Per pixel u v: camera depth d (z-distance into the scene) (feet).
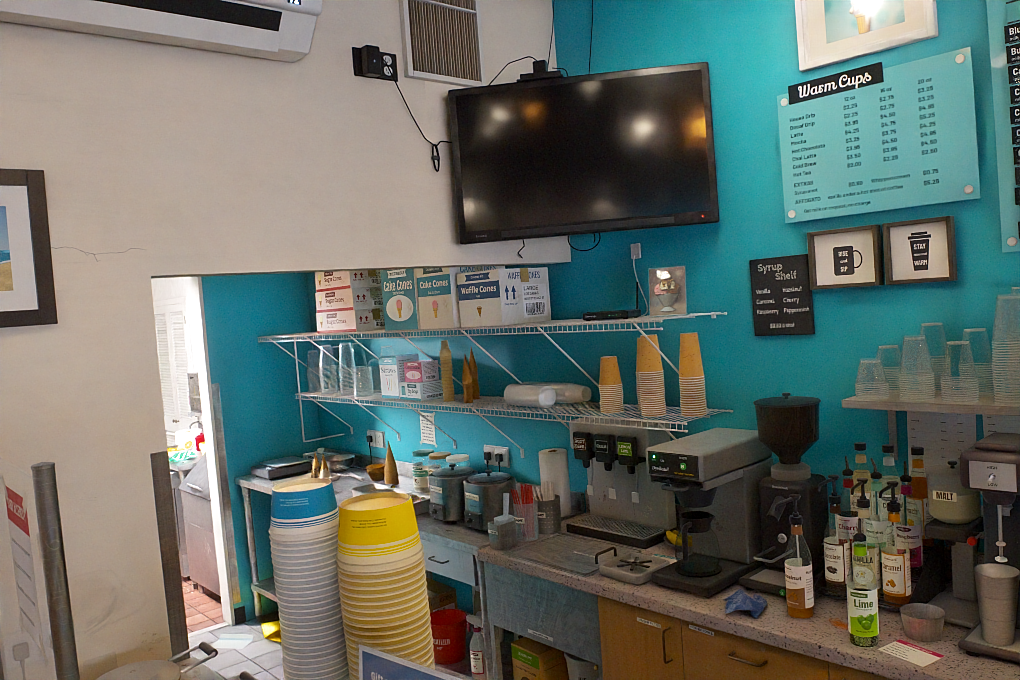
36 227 6.724
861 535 6.530
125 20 6.858
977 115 7.295
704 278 9.694
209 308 15.684
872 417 8.295
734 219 9.315
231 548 15.879
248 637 15.073
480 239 9.643
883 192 7.928
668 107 9.261
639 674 8.286
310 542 3.227
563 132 9.438
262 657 14.234
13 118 6.679
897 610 7.028
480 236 9.641
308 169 8.571
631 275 10.531
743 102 9.089
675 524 9.932
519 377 12.340
